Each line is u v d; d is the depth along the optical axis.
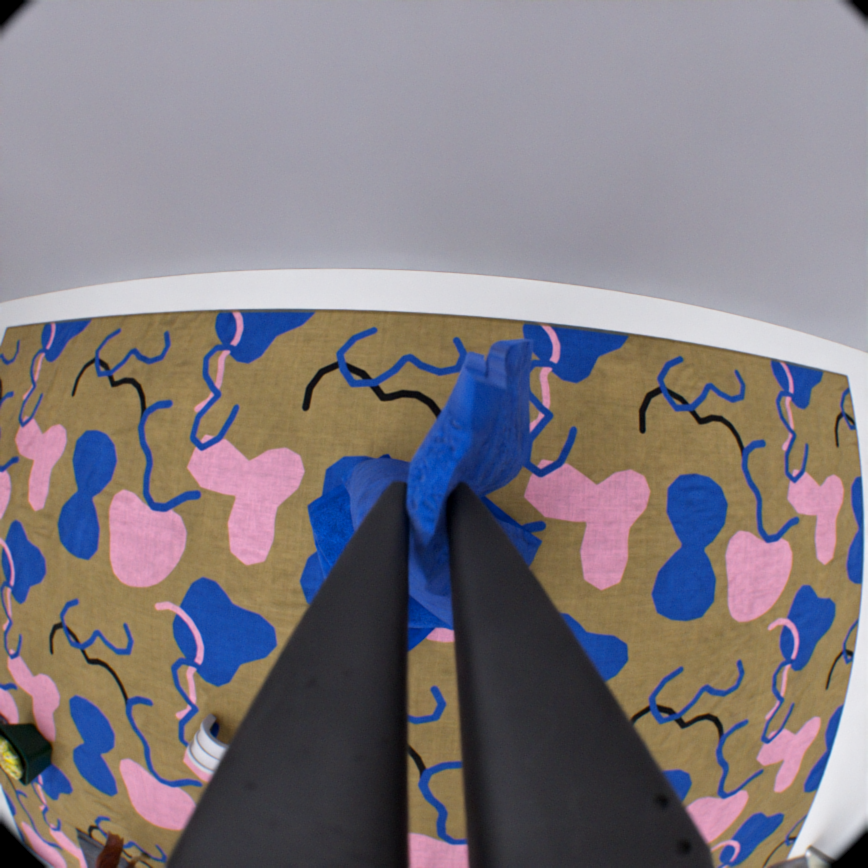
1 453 0.368
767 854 0.234
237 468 0.374
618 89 0.197
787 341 0.421
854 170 0.178
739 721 0.307
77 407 0.386
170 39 0.152
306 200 0.326
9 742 0.213
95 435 0.378
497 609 0.066
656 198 0.287
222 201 0.318
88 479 0.366
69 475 0.366
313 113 0.236
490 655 0.058
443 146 0.268
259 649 0.332
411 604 0.326
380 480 0.200
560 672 0.055
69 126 0.191
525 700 0.051
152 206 0.310
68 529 0.350
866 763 0.255
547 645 0.059
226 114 0.226
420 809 0.292
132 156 0.245
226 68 0.187
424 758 0.309
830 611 0.334
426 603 0.205
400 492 0.093
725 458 0.382
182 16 0.138
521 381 0.137
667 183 0.268
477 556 0.077
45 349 0.406
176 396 0.391
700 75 0.167
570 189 0.297
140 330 0.410
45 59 0.121
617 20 0.148
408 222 0.355
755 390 0.402
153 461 0.373
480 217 0.343
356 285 0.423
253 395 0.392
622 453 0.382
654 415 0.392
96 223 0.317
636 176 0.269
